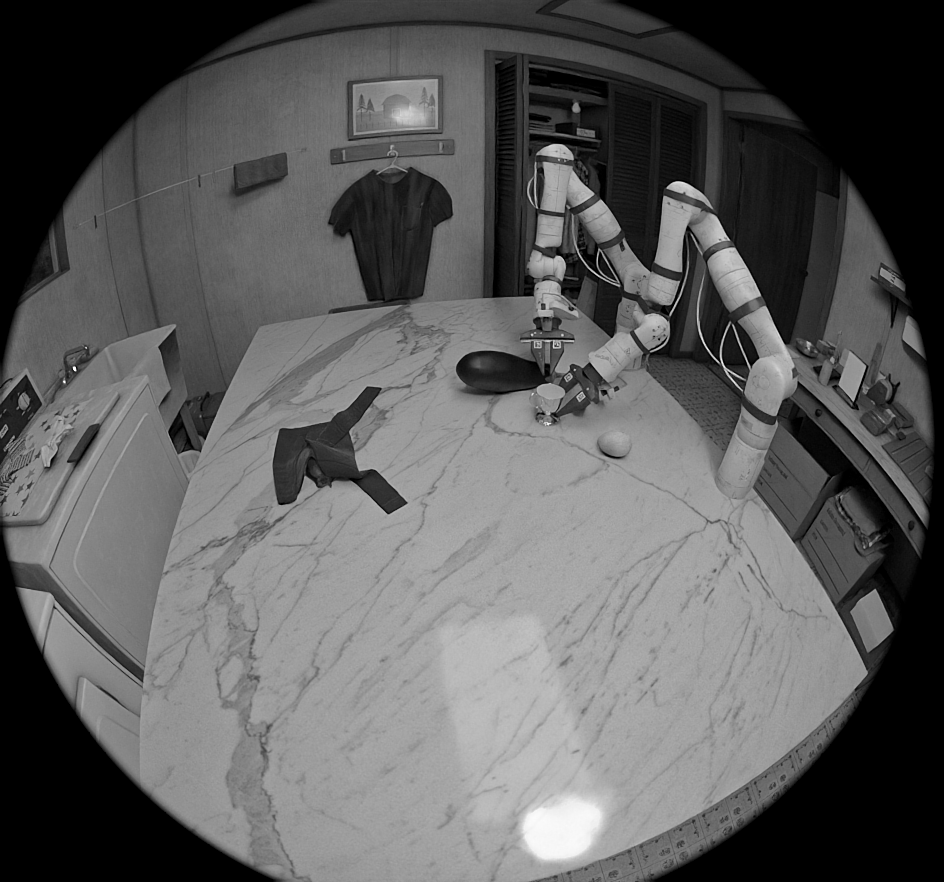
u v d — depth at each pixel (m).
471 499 0.849
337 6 0.961
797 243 2.338
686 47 1.150
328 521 0.799
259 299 2.222
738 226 2.274
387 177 1.936
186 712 0.456
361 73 1.513
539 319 1.056
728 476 0.817
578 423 1.047
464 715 0.513
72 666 0.388
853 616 1.060
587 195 0.991
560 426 1.037
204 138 1.503
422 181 1.957
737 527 0.763
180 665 0.521
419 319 1.567
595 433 1.016
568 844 0.341
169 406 1.435
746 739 0.414
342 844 0.337
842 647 0.484
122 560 0.738
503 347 1.374
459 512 0.822
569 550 0.746
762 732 0.414
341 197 1.934
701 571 0.688
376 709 0.516
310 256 2.144
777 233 2.290
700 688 0.508
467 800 0.408
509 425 1.040
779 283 2.571
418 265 2.282
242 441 0.996
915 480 0.786
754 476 0.790
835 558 1.309
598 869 0.665
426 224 2.138
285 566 0.710
